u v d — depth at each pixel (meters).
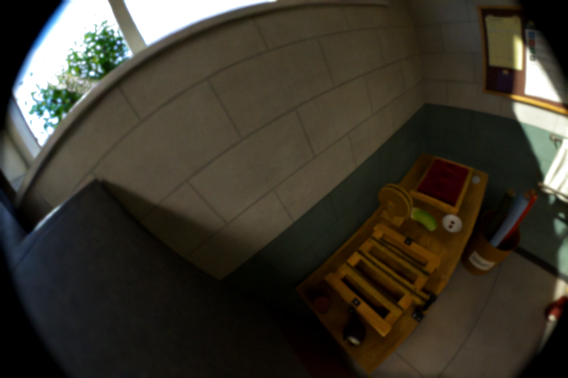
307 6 0.388
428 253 0.645
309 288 0.858
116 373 0.073
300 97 0.520
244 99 0.435
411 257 0.738
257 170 0.540
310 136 0.599
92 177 0.272
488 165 0.818
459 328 0.710
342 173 0.763
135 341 0.140
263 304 0.786
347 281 0.805
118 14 0.193
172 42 0.262
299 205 0.692
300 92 0.513
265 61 0.417
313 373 0.495
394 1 0.537
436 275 0.607
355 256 0.819
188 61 0.317
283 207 0.652
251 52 0.387
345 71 0.568
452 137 1.000
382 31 0.580
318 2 0.380
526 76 0.288
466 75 0.636
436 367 0.594
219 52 0.346
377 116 0.762
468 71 0.607
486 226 0.848
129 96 0.272
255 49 0.388
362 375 0.804
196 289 0.417
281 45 0.417
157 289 0.278
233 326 0.420
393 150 0.957
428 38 0.676
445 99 0.876
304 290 0.860
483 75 0.530
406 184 1.094
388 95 0.756
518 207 0.482
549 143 0.311
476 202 0.720
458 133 0.935
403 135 0.975
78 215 0.175
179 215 0.450
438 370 0.568
